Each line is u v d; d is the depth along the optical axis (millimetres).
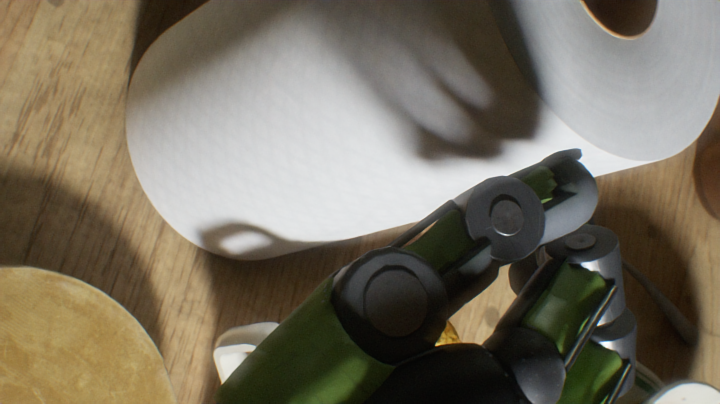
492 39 280
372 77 320
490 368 191
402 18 302
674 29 330
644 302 663
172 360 449
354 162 351
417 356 193
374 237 532
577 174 215
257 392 183
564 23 295
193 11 489
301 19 343
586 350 230
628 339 233
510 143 305
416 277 197
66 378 389
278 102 360
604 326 235
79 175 438
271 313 485
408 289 195
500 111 295
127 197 450
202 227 446
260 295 483
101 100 450
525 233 208
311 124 352
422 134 321
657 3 326
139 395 407
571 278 216
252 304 479
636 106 309
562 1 296
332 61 332
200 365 457
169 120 421
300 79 347
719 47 345
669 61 325
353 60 324
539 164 221
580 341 206
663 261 684
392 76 313
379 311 193
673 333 676
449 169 330
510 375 193
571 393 218
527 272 267
